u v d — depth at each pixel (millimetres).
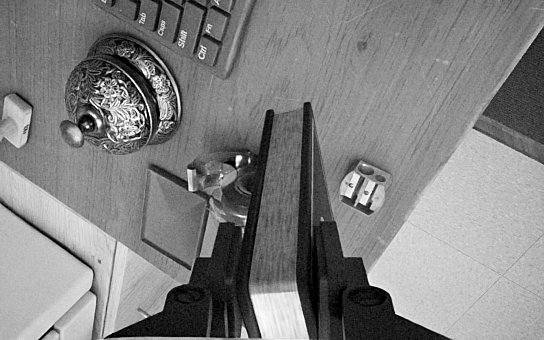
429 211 1289
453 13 348
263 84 454
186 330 142
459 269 1327
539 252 1195
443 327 1447
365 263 495
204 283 174
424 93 385
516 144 1100
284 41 423
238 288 173
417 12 360
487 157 1148
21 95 645
